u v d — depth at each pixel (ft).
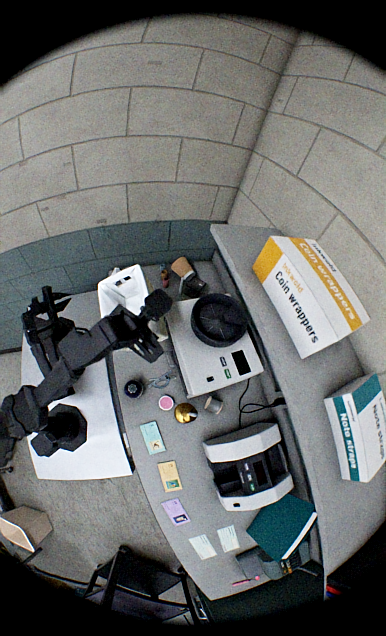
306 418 0.878
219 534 1.368
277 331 1.130
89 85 0.494
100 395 2.136
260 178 1.855
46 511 1.996
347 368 1.110
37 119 0.538
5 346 3.763
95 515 2.583
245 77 0.751
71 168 1.335
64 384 0.824
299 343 1.066
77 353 0.833
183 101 1.033
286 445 2.117
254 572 0.783
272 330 1.126
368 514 0.463
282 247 1.054
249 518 1.553
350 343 1.239
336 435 0.817
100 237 2.427
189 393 2.006
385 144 0.423
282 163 1.448
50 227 1.877
